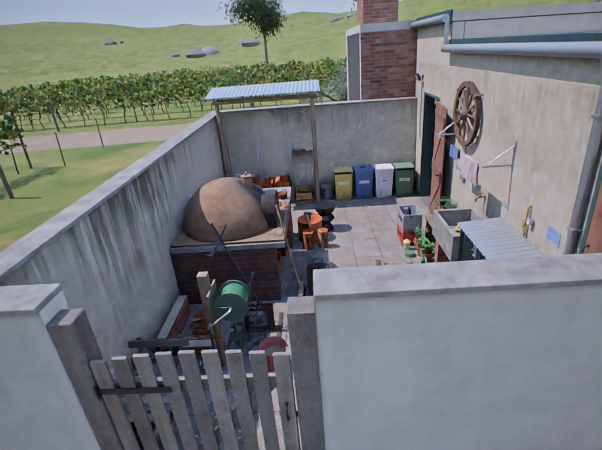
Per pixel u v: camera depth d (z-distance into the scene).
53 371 2.097
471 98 4.944
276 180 8.074
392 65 7.662
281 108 7.822
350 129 8.000
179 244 4.819
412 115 7.869
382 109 7.825
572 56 2.885
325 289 1.862
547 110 3.447
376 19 8.292
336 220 7.271
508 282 1.803
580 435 2.270
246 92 7.274
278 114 7.889
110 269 3.445
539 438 2.282
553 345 1.983
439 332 1.954
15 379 2.127
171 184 5.024
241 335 4.493
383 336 1.968
